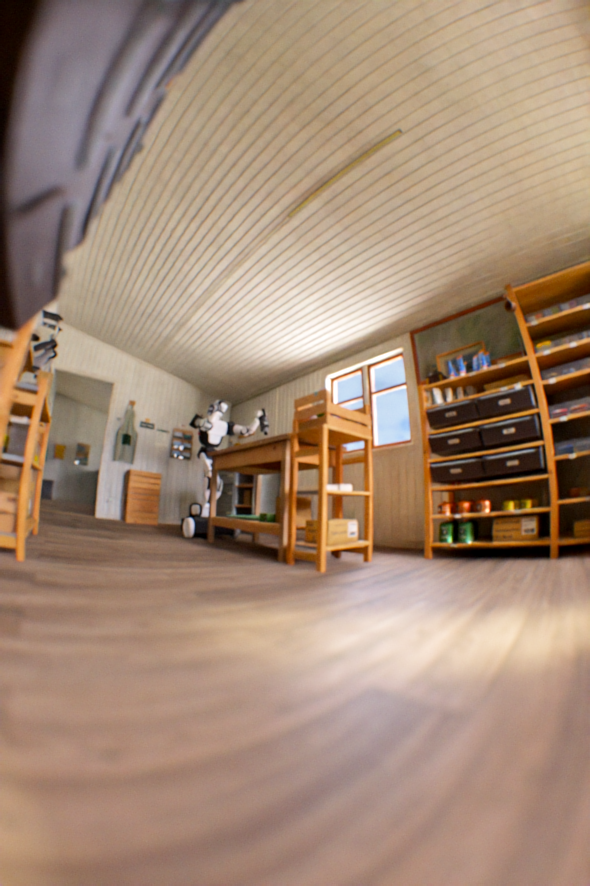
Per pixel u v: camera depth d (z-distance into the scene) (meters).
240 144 1.548
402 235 2.025
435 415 1.993
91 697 0.313
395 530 2.618
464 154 1.287
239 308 3.194
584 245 1.443
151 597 0.931
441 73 0.842
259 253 2.469
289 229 2.192
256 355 3.996
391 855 0.073
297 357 3.880
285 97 1.205
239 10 0.649
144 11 0.102
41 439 2.378
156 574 1.273
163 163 1.690
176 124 1.400
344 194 1.817
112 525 3.069
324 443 1.797
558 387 1.552
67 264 2.723
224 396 5.332
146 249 2.523
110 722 0.268
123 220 2.196
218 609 0.905
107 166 0.454
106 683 0.369
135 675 0.424
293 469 1.954
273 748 0.275
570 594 0.662
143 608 0.808
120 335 3.995
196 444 4.968
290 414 4.159
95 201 0.539
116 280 2.950
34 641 0.418
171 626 0.708
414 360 2.791
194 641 0.634
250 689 0.440
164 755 0.229
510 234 1.685
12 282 0.386
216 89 1.168
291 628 0.775
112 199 1.977
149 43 0.206
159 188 1.901
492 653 0.475
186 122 1.386
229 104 1.268
